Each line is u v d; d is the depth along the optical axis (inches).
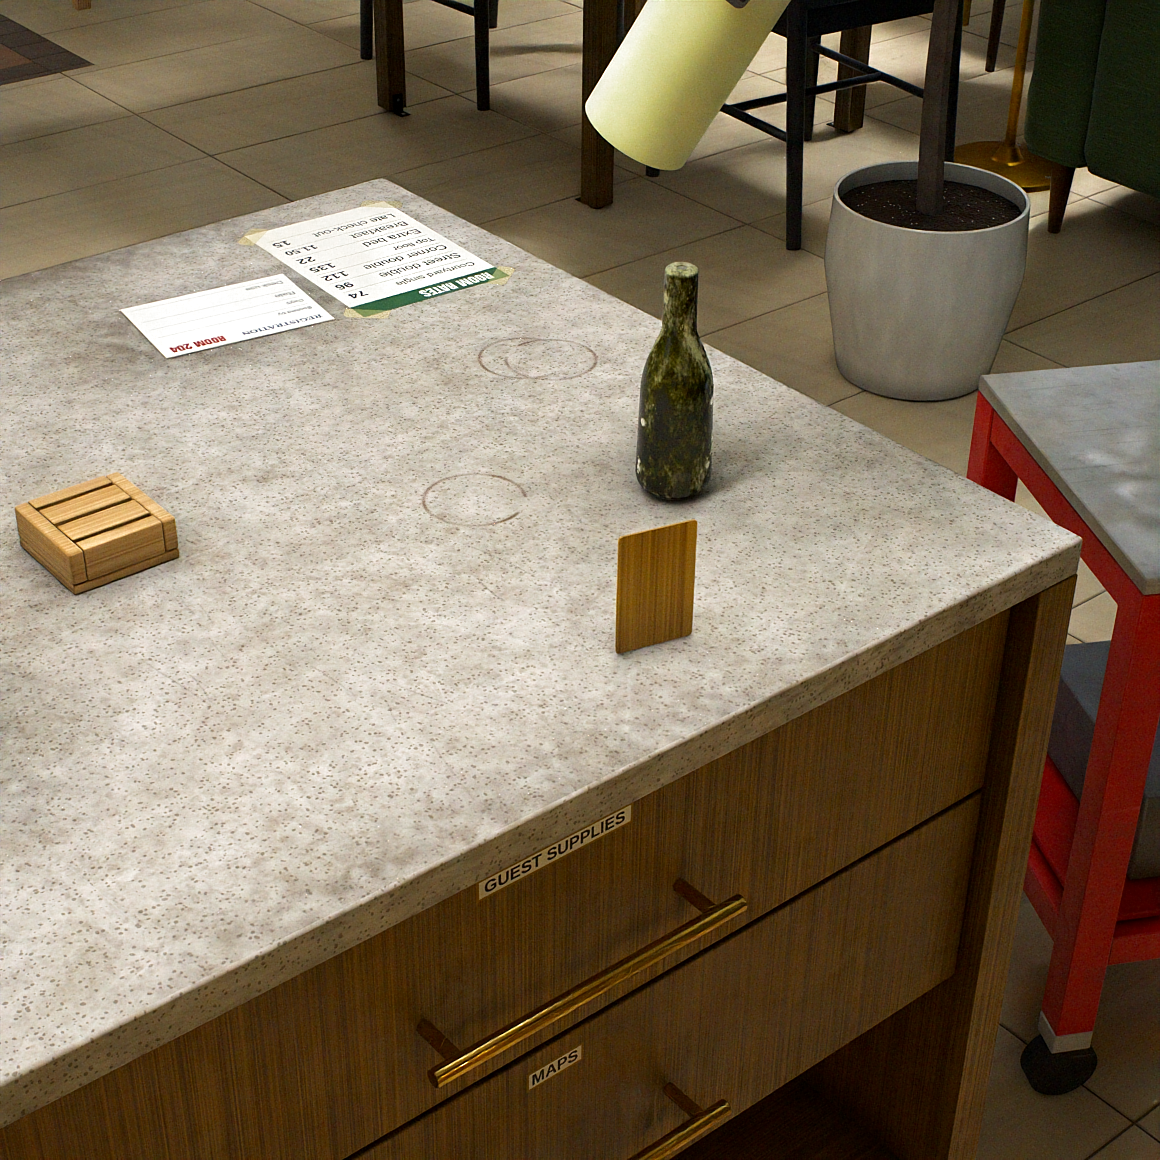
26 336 63.83
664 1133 55.17
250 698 47.52
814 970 56.57
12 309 65.51
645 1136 54.59
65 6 192.88
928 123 120.82
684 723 46.86
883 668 50.53
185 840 43.13
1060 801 78.32
